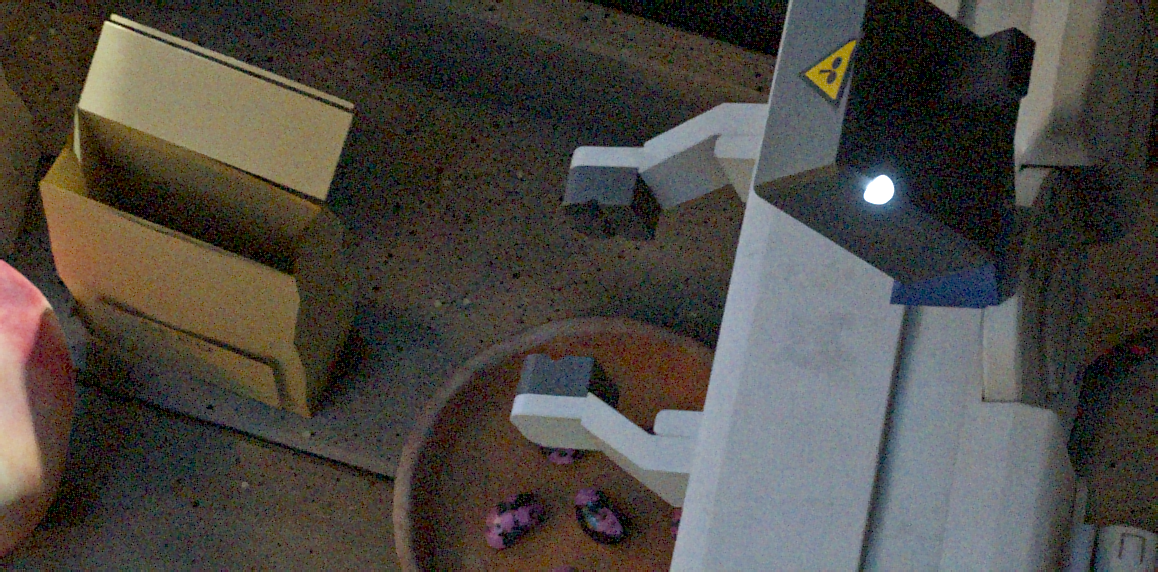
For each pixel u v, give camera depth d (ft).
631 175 1.902
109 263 2.349
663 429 1.794
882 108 1.515
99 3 2.707
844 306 1.763
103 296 2.430
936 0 1.849
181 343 2.444
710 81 2.483
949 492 1.688
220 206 2.443
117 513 2.520
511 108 2.680
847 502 1.699
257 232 2.477
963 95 1.524
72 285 2.439
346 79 2.686
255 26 2.683
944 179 1.540
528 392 1.849
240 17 2.674
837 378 1.741
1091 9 1.767
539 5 2.502
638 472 1.820
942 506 1.685
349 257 2.618
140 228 2.260
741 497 1.724
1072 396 1.831
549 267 2.621
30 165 2.614
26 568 2.499
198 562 2.505
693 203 2.650
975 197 1.555
